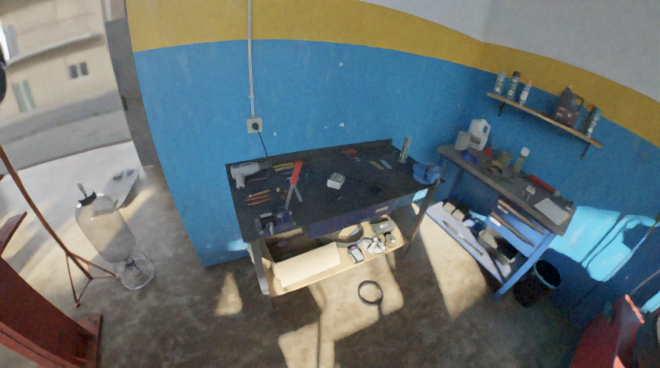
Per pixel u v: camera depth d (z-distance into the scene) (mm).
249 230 955
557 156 1320
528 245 1249
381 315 1475
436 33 1408
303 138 1459
